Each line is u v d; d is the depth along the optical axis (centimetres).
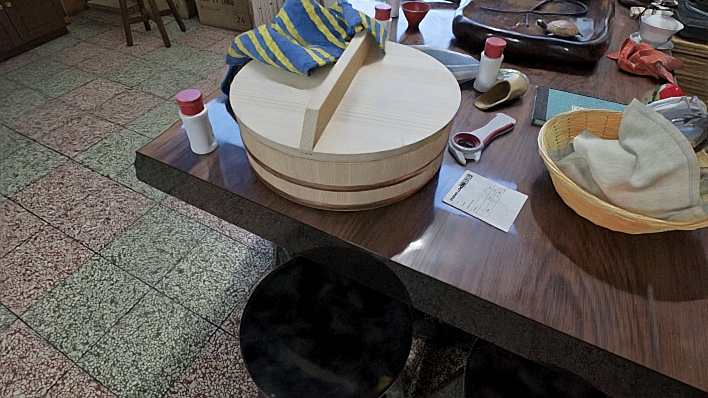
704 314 41.9
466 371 60.5
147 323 120.4
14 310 122.6
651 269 46.2
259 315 66.3
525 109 71.7
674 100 48.5
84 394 105.0
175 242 143.6
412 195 55.0
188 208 156.1
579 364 42.5
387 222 51.3
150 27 286.2
